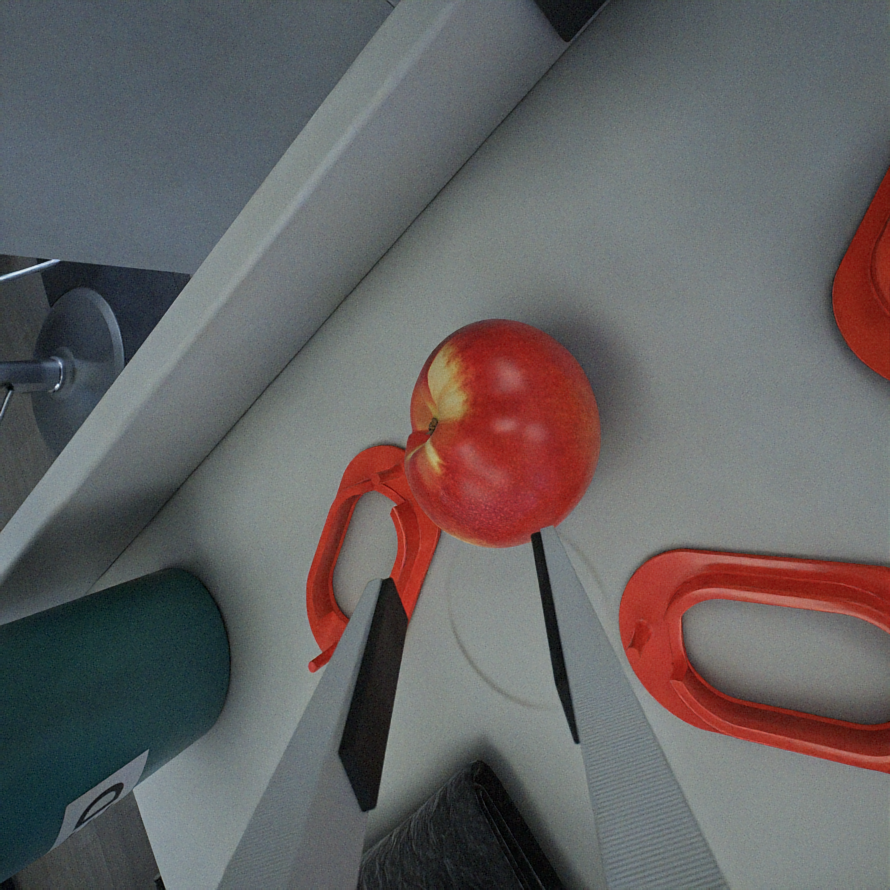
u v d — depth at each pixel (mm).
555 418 142
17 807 183
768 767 157
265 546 255
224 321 202
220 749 259
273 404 260
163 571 276
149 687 226
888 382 151
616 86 194
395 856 188
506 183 211
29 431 1922
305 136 178
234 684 258
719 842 162
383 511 226
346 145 172
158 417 223
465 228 218
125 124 531
